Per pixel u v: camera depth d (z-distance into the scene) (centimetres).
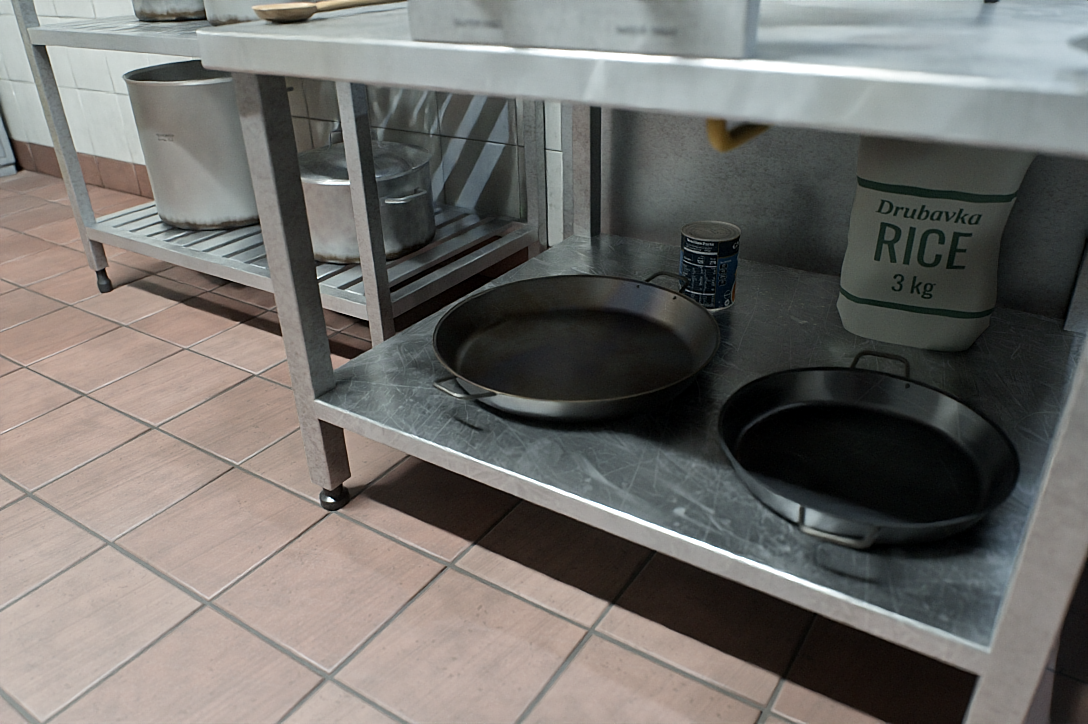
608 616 94.9
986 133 49.5
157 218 179.5
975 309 107.7
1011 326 117.8
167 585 101.1
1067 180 116.7
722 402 101.4
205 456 126.0
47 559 106.0
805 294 129.5
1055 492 58.0
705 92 58.1
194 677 88.6
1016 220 122.4
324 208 146.1
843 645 90.3
